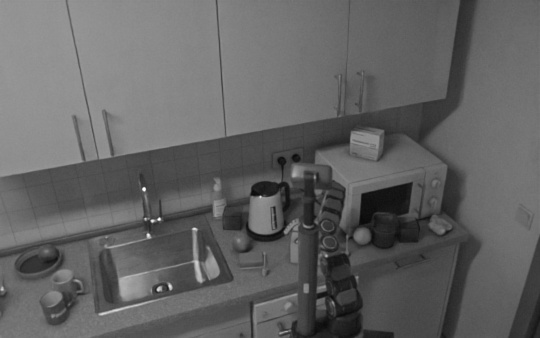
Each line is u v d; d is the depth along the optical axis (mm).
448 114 2398
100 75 1631
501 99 2059
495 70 2059
